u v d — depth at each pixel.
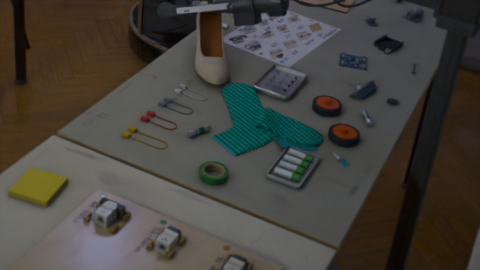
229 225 1.290
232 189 1.380
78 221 1.247
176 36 3.180
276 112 1.606
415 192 1.601
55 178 1.344
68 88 3.009
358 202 1.379
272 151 1.500
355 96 1.728
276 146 1.517
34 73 3.090
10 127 2.730
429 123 1.526
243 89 1.696
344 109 1.671
